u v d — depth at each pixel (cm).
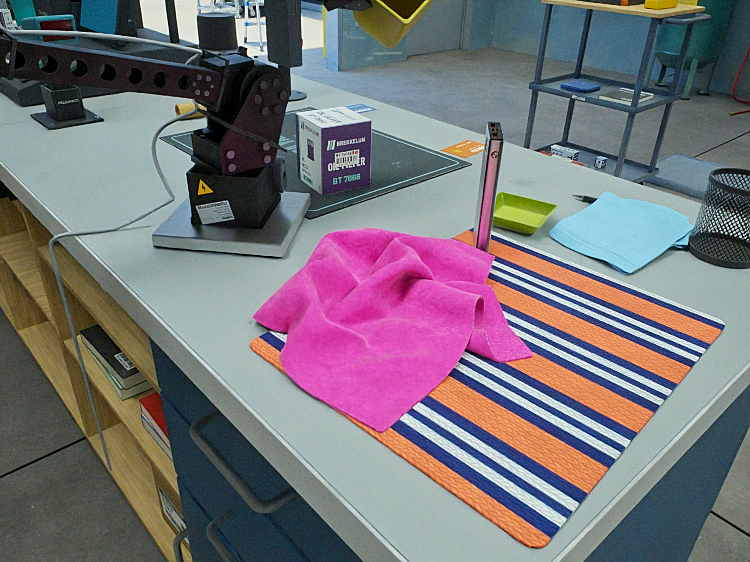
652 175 323.0
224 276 69.0
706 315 64.2
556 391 53.2
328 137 84.9
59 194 87.4
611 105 289.3
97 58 59.4
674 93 305.1
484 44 704.1
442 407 51.1
